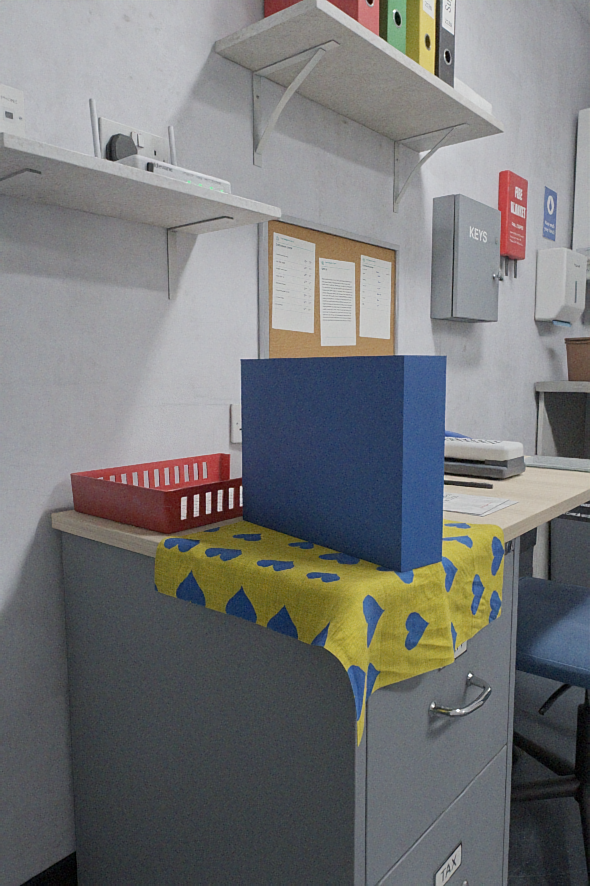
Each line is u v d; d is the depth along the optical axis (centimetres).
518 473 143.4
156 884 100.8
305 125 152.7
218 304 136.0
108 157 112.1
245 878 87.1
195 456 130.3
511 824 140.1
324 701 75.2
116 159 111.6
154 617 94.7
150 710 97.5
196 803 92.4
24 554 107.5
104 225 114.4
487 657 99.5
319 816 77.4
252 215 114.3
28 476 107.1
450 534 93.9
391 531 76.9
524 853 131.8
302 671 77.0
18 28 100.6
